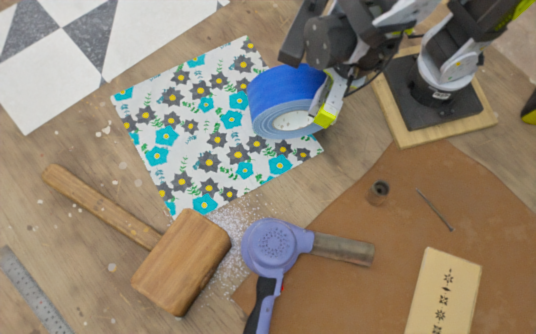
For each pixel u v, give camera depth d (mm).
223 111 854
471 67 755
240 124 846
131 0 936
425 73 784
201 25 922
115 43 899
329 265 763
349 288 748
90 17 918
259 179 810
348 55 568
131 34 907
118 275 746
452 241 784
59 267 747
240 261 761
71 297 732
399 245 776
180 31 914
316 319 730
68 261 751
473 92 854
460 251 778
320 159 829
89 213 780
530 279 766
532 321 742
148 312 728
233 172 813
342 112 864
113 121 841
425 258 757
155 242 724
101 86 866
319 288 748
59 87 861
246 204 795
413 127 824
